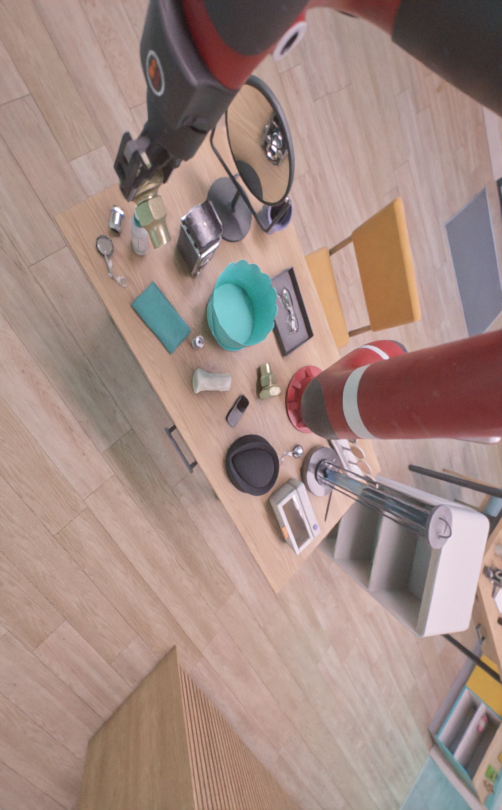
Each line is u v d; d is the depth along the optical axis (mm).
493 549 1497
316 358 887
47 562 1276
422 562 1431
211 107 256
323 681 2116
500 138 2251
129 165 310
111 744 1336
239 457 764
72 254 1203
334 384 433
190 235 580
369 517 1695
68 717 1379
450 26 211
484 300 2504
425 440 2352
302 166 1622
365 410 359
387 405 324
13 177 1099
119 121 1227
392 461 2202
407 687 2598
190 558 1567
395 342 531
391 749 2587
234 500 813
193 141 295
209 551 1612
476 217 2340
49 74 1114
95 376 1284
